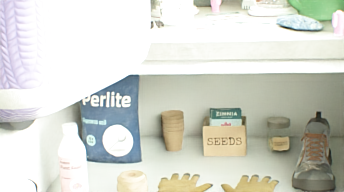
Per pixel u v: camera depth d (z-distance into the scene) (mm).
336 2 1858
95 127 2217
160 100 2422
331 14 1863
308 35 1731
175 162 2228
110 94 2198
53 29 984
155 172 2164
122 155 2224
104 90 2207
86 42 1052
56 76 1002
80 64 1046
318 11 1863
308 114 2370
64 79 1018
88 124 2225
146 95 2424
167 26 1897
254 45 1712
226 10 2060
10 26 959
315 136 2063
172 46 1738
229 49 1722
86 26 1049
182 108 2419
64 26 1001
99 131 2214
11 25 959
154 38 1775
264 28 1807
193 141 2387
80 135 2407
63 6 996
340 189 1996
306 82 2344
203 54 1733
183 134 2441
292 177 2016
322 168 1988
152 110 2434
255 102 2382
